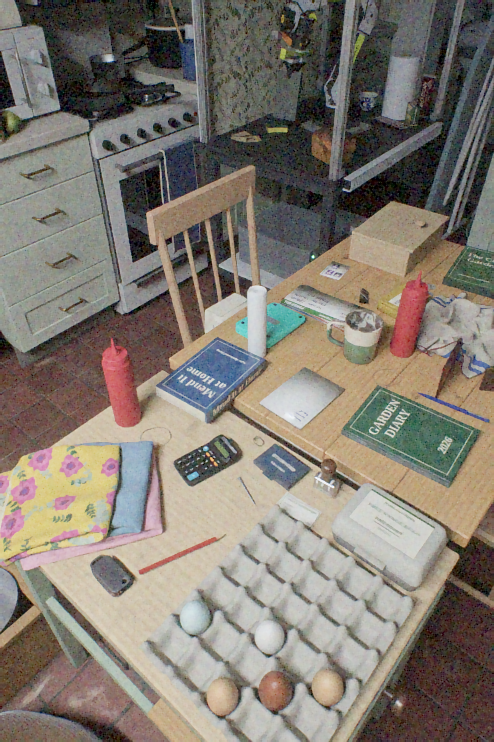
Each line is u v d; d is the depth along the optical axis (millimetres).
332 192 1911
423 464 972
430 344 1205
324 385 1140
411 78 2238
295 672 749
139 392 1167
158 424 1097
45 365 2341
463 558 1658
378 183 3728
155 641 760
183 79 2348
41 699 1384
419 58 2203
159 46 2402
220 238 2431
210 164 2206
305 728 700
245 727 701
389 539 823
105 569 848
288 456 1016
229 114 2220
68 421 2095
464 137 2512
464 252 1512
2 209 1882
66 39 2311
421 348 1224
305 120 2349
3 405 2163
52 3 1981
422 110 2337
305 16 1921
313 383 1145
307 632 779
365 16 2004
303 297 1389
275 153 2068
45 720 1226
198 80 2012
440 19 3173
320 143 1970
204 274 2880
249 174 1619
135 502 907
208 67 2030
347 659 761
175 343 2446
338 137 1776
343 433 1041
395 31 3255
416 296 1108
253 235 1729
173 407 1133
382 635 765
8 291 2035
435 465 971
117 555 884
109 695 1388
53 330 2274
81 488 949
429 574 856
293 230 2376
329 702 691
